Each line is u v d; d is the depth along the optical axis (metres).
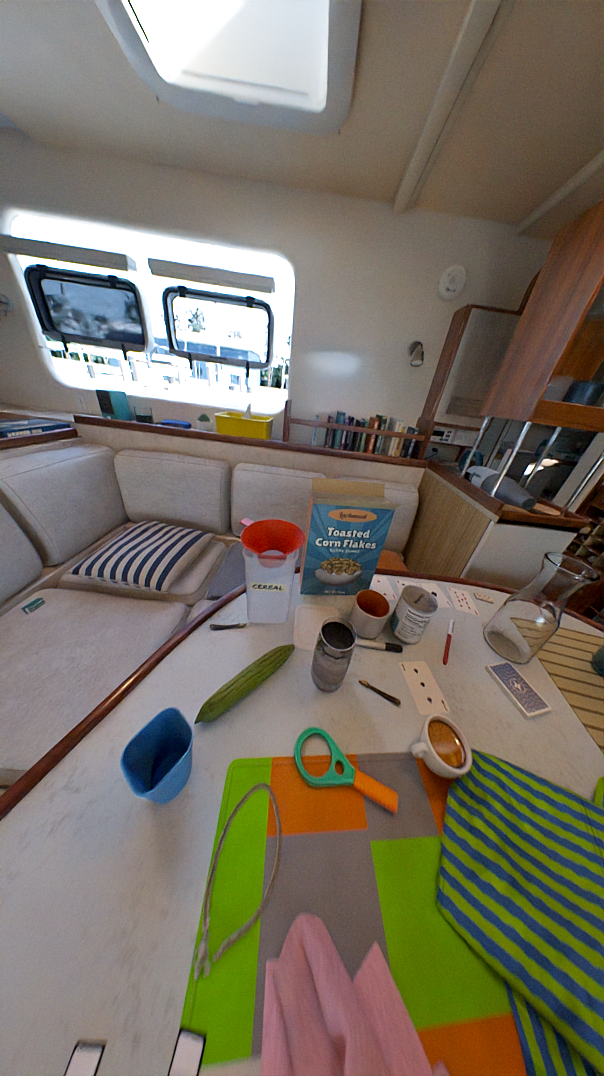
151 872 0.249
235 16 0.582
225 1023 0.194
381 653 0.497
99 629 0.725
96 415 1.327
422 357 1.083
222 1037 0.190
